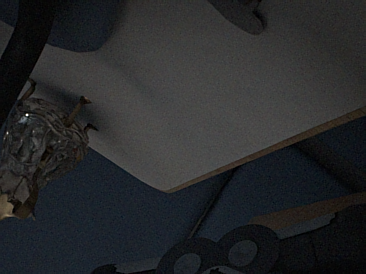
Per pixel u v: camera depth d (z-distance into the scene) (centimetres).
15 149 56.9
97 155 111.5
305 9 27.7
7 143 57.6
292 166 116.5
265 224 65.5
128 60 43.7
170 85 43.7
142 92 47.7
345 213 15.5
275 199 116.4
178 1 33.1
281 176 116.3
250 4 28.9
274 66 33.8
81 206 111.6
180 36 36.5
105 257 112.6
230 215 115.3
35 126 56.1
